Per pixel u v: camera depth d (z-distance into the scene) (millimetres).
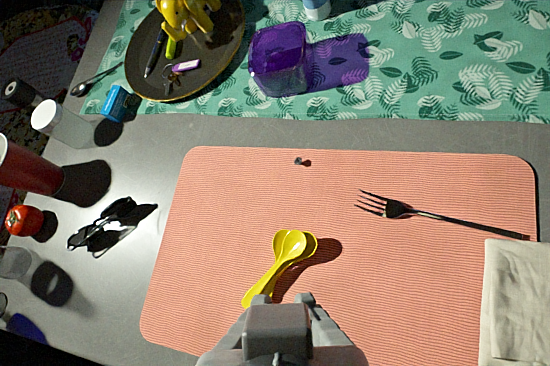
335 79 544
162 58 691
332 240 461
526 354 348
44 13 1206
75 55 1071
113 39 776
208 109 613
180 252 534
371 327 411
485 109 451
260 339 154
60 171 674
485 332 369
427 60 502
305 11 611
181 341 486
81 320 558
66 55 1090
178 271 524
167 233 553
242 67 618
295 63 581
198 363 173
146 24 736
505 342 354
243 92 598
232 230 516
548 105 428
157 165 611
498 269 373
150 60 686
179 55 677
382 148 482
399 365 389
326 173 495
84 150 688
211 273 504
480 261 396
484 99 456
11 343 906
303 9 614
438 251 414
